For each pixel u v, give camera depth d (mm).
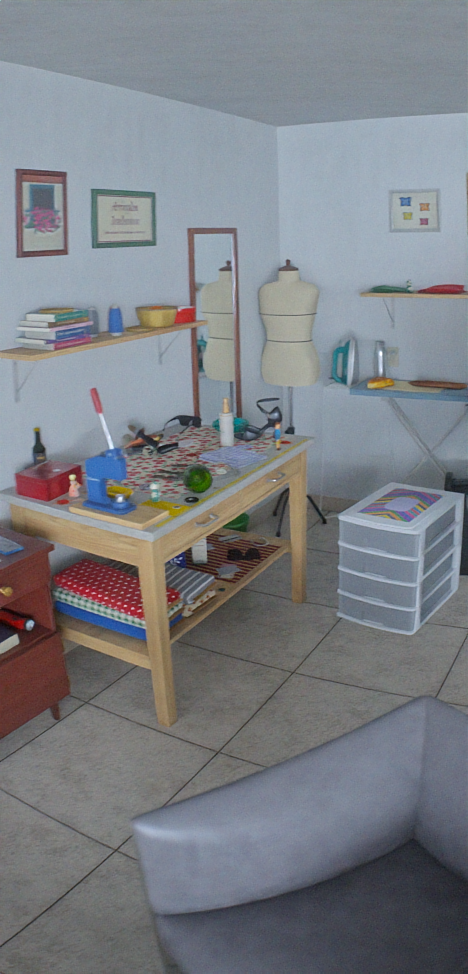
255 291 4105
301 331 3934
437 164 3883
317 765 1125
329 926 889
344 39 2342
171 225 3367
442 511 2956
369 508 3026
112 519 2154
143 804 1775
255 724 2222
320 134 4186
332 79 2984
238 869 966
